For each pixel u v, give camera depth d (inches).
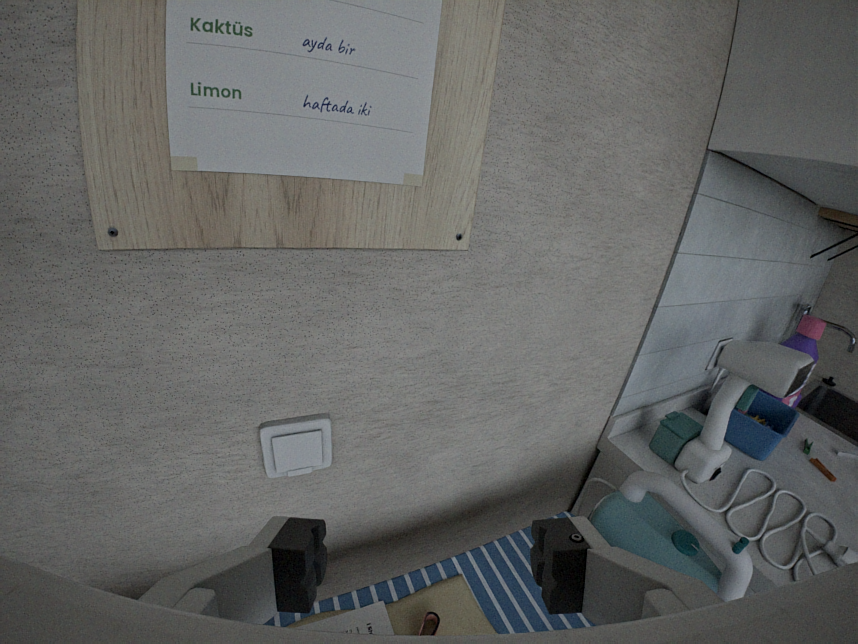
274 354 13.47
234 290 11.87
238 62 8.83
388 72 10.50
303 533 3.19
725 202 21.28
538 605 15.60
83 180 8.68
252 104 9.43
